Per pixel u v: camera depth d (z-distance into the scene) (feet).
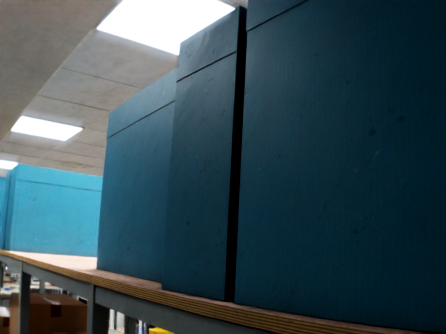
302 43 1.460
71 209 6.136
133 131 2.963
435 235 1.005
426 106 1.065
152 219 2.533
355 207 1.208
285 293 1.373
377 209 1.149
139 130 2.876
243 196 1.603
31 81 8.480
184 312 1.732
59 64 7.669
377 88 1.195
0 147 14.825
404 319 1.035
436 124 1.038
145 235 2.586
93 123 11.601
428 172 1.042
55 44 6.834
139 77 8.380
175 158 2.027
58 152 15.497
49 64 7.652
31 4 5.513
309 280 1.303
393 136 1.137
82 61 7.592
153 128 2.692
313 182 1.345
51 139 13.514
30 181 5.752
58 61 7.532
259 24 1.663
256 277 1.490
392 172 1.127
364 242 1.168
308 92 1.410
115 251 2.961
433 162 1.034
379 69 1.196
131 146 2.954
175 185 1.994
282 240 1.416
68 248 6.050
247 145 1.624
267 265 1.455
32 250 5.686
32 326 5.316
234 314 1.471
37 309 5.392
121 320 31.876
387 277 1.095
